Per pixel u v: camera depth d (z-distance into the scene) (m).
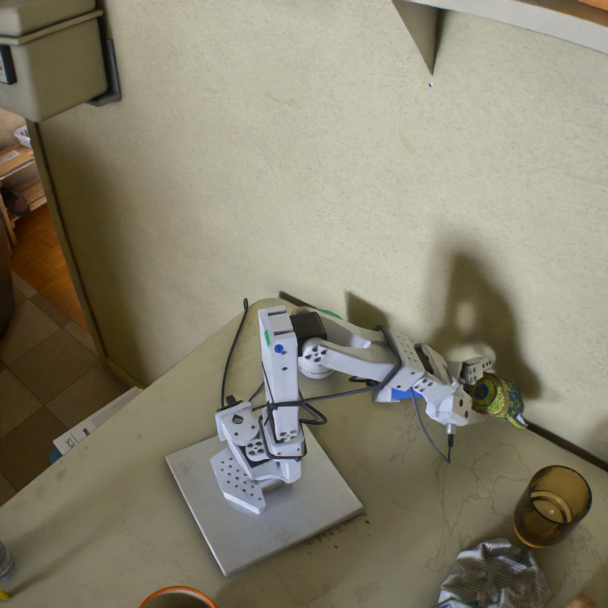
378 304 0.810
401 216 0.692
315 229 0.805
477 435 0.722
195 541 0.617
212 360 0.822
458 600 0.537
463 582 0.566
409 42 0.544
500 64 0.496
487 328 0.703
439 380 0.575
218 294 1.077
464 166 0.593
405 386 0.553
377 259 0.761
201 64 0.754
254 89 0.721
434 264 0.702
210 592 0.571
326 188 0.746
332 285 0.851
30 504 0.640
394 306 0.791
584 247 0.550
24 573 0.570
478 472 0.681
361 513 0.645
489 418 0.741
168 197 1.000
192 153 0.884
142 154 0.977
